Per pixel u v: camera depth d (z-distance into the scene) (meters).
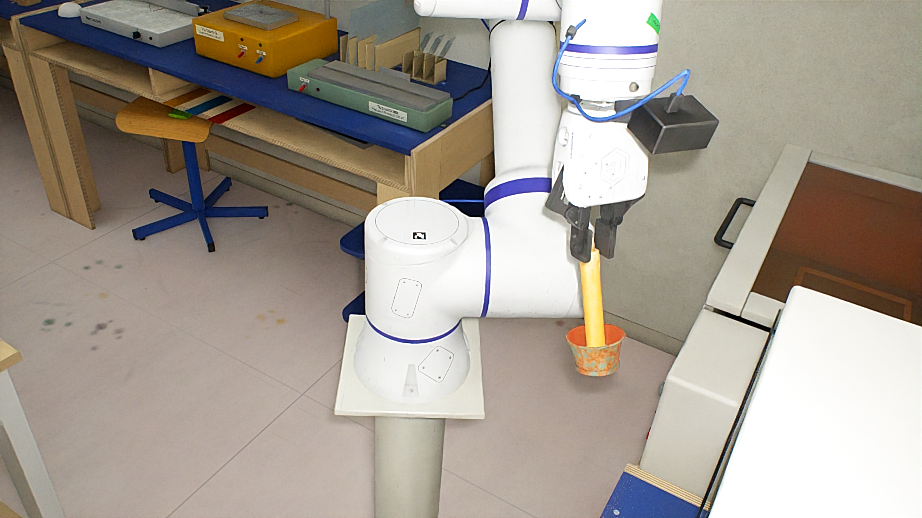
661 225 2.397
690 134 0.675
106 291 2.710
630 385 2.472
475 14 0.833
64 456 2.094
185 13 2.593
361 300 2.552
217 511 1.977
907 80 1.848
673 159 2.269
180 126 2.732
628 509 1.053
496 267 1.082
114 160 3.521
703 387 1.068
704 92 2.124
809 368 0.636
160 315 2.618
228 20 2.345
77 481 2.028
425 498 1.391
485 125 2.250
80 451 2.111
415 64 2.327
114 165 3.481
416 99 2.038
